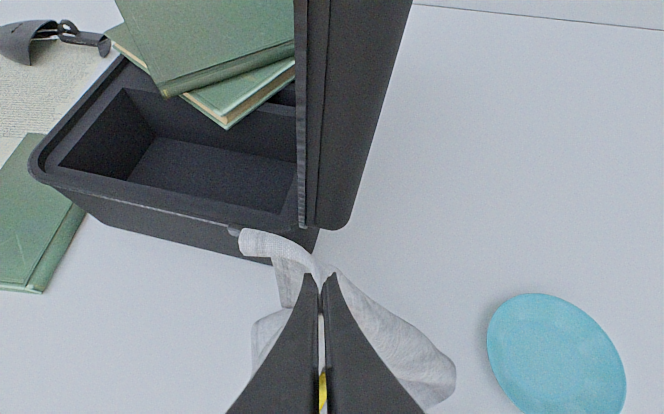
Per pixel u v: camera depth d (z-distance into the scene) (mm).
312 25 101
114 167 373
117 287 350
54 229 364
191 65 308
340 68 113
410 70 517
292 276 195
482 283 344
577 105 471
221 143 406
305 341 73
